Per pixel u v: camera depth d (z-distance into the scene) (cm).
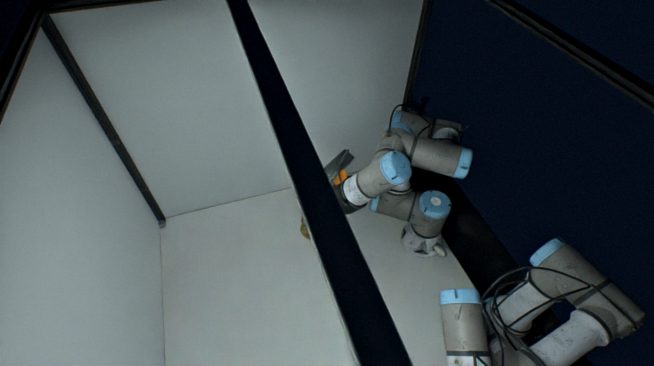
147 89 86.6
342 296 27.7
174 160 104.6
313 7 84.9
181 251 112.6
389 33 96.5
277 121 41.6
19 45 56.1
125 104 87.5
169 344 94.2
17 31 59.1
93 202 73.0
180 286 104.9
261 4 80.6
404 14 93.8
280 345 94.2
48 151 60.5
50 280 52.2
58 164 62.7
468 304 54.5
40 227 53.0
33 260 49.5
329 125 114.0
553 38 60.6
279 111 42.8
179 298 102.5
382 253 112.4
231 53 86.7
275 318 98.8
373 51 99.1
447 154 68.7
